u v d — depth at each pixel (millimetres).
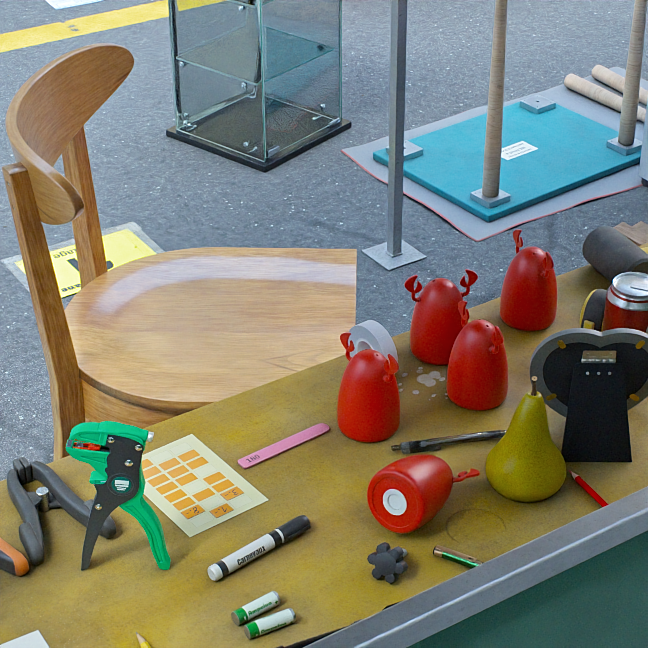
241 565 1528
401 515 1553
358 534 1577
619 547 1114
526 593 1073
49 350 2326
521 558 1056
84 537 1577
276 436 1723
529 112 4201
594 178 3886
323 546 1562
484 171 3714
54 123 2420
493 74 3575
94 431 1442
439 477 1565
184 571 1531
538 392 1594
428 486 1544
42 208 2167
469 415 1754
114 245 3630
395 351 1778
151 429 1736
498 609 1064
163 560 1525
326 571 1529
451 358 1754
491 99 3608
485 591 1033
